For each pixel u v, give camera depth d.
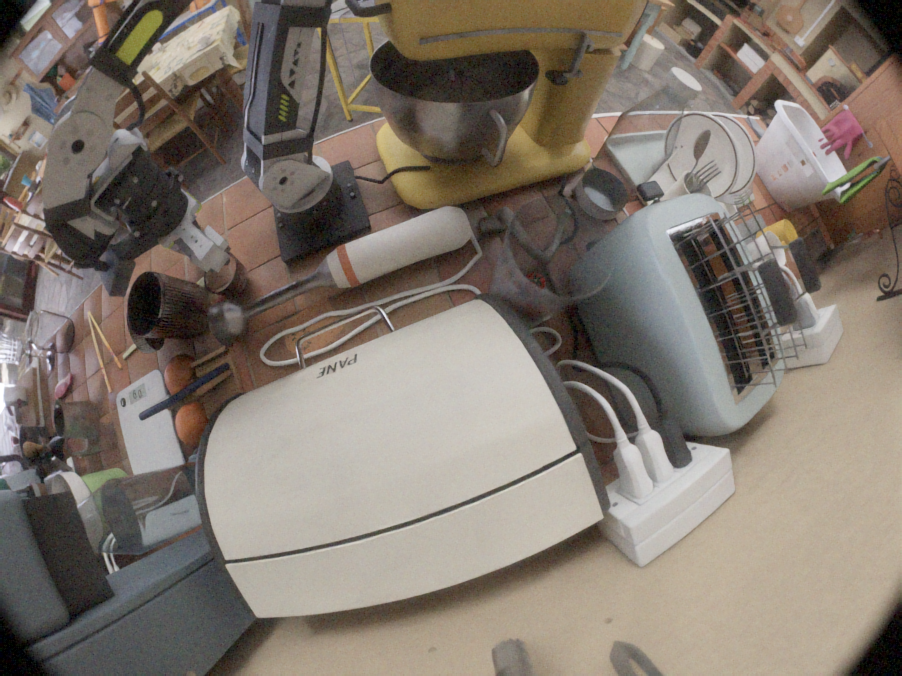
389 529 0.343
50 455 0.306
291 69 0.197
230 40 0.962
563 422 0.220
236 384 0.384
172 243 0.248
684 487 0.184
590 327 0.384
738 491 0.180
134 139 0.139
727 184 0.386
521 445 0.217
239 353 0.404
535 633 0.156
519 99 0.270
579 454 0.211
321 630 0.217
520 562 0.265
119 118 0.791
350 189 0.426
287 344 0.406
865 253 0.315
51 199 0.088
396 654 0.169
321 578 0.189
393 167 0.419
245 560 0.214
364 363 0.288
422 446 0.222
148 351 0.350
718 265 0.232
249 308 0.370
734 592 0.094
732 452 0.238
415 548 0.197
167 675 0.067
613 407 0.396
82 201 0.117
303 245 0.417
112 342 0.402
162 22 0.075
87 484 0.247
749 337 0.220
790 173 0.424
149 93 0.810
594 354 0.398
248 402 0.293
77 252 0.139
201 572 0.182
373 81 0.272
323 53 0.200
